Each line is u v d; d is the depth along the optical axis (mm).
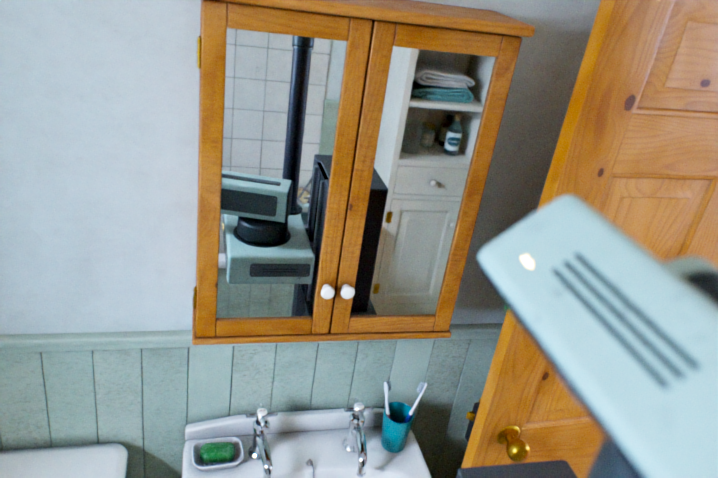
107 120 1093
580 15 1203
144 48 1050
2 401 1303
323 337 1233
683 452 268
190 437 1431
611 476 399
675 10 1003
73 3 995
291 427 1490
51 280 1213
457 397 1615
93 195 1151
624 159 1111
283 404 1488
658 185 1175
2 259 1170
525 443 1349
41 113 1063
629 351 314
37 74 1032
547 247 397
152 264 1246
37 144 1085
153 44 1051
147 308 1292
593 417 318
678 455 268
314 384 1480
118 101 1082
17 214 1136
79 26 1013
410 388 1560
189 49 1067
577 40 1226
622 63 1013
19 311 1229
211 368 1387
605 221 388
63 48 1023
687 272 362
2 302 1211
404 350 1494
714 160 1172
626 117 1068
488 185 1340
